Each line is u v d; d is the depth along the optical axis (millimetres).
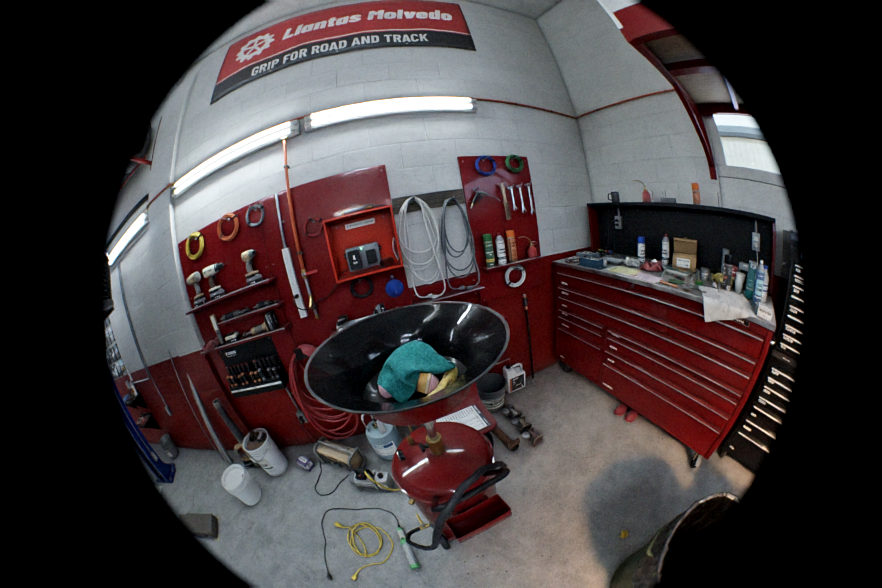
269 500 969
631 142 1330
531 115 1604
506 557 698
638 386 1249
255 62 657
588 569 450
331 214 1342
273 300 1281
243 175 1033
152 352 843
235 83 666
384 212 1453
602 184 1842
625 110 1201
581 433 1442
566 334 1975
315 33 759
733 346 542
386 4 812
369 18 852
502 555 717
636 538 489
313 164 1219
